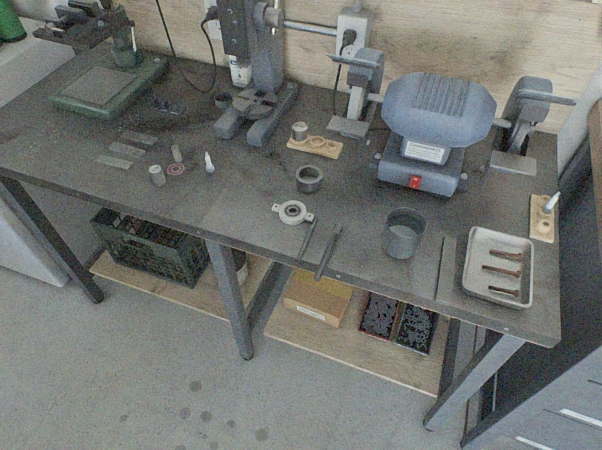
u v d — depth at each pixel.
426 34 0.974
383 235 0.803
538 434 1.073
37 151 1.008
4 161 0.985
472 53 0.969
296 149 1.011
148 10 1.203
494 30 0.918
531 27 0.889
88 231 1.690
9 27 1.228
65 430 1.352
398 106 0.798
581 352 0.746
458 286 0.764
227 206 0.892
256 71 1.049
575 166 1.034
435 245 0.824
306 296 1.365
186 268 1.373
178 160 0.978
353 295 1.446
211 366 1.480
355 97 0.802
